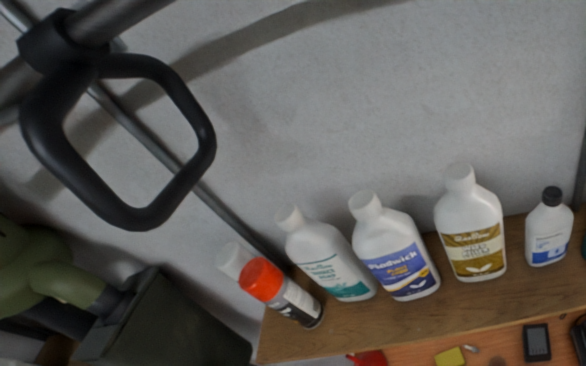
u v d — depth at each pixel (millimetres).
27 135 83
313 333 505
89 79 112
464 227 399
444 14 275
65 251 302
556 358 988
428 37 295
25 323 481
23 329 467
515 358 1002
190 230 432
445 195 383
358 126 377
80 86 107
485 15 284
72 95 102
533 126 441
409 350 1044
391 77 329
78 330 355
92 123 217
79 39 94
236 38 225
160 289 443
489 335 1055
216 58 232
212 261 522
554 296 512
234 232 474
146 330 397
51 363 472
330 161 414
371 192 345
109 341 322
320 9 234
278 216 344
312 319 494
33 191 238
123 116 220
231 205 420
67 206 284
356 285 486
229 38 222
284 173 405
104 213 133
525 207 609
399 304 527
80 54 99
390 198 513
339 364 1314
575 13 293
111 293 347
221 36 216
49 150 93
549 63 351
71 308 332
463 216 387
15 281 221
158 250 442
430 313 513
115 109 209
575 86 387
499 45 321
